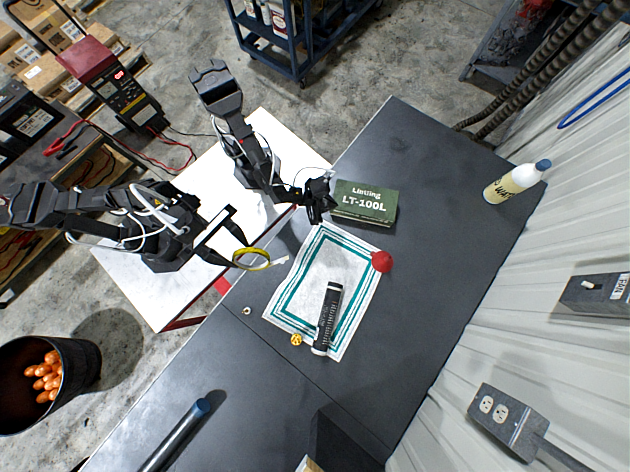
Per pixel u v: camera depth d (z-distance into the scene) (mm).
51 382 1553
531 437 388
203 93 528
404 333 771
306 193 645
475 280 808
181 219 387
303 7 1779
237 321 791
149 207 310
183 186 964
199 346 775
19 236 1777
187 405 733
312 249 844
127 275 878
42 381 1586
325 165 974
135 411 732
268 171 606
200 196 951
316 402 728
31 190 470
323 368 751
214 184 963
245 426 716
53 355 1577
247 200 943
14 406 1466
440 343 762
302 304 798
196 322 1060
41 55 2134
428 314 784
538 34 2130
